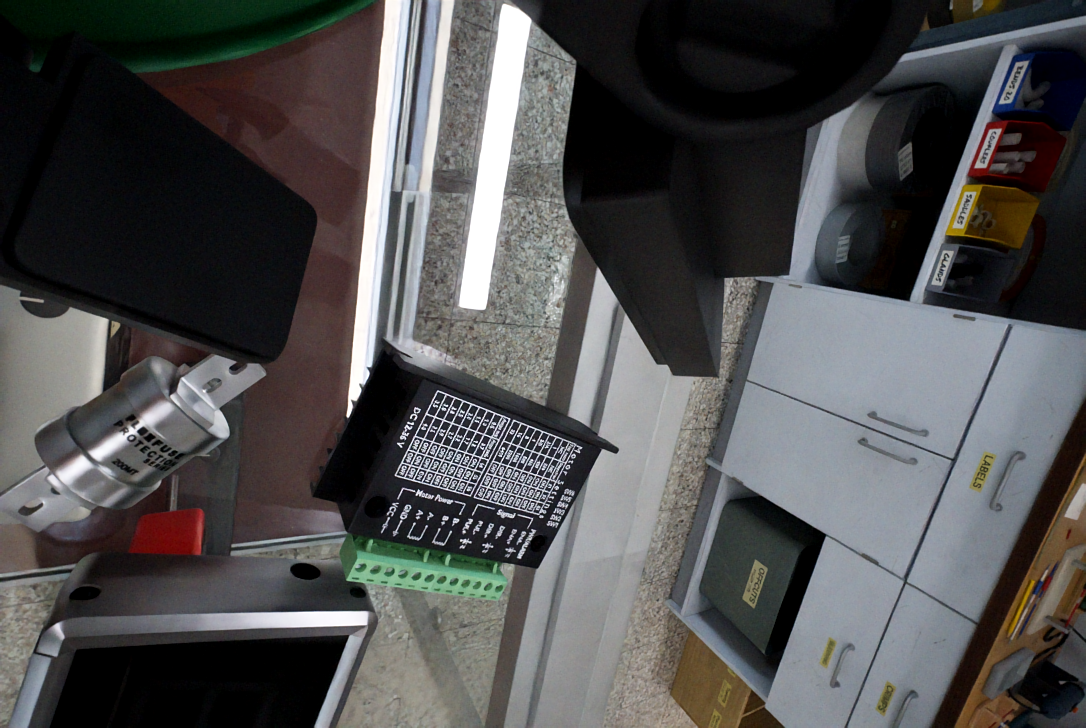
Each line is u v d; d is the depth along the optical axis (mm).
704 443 1790
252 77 527
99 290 65
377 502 163
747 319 1704
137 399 127
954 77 1350
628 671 1992
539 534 201
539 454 189
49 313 241
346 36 555
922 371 1235
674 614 2025
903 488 1263
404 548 181
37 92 61
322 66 553
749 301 1682
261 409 628
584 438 197
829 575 1412
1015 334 1092
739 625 1706
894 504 1279
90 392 269
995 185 1260
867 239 1645
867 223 1591
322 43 546
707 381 1700
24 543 554
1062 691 1302
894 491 1280
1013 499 1088
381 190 619
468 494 179
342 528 727
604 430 252
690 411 1704
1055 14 1150
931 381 1219
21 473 265
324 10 135
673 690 2181
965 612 1153
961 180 1214
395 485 165
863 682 1336
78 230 63
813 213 1556
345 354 657
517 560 200
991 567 1117
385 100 591
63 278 62
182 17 126
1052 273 1489
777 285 1573
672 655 2111
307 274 607
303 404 650
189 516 385
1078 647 1445
